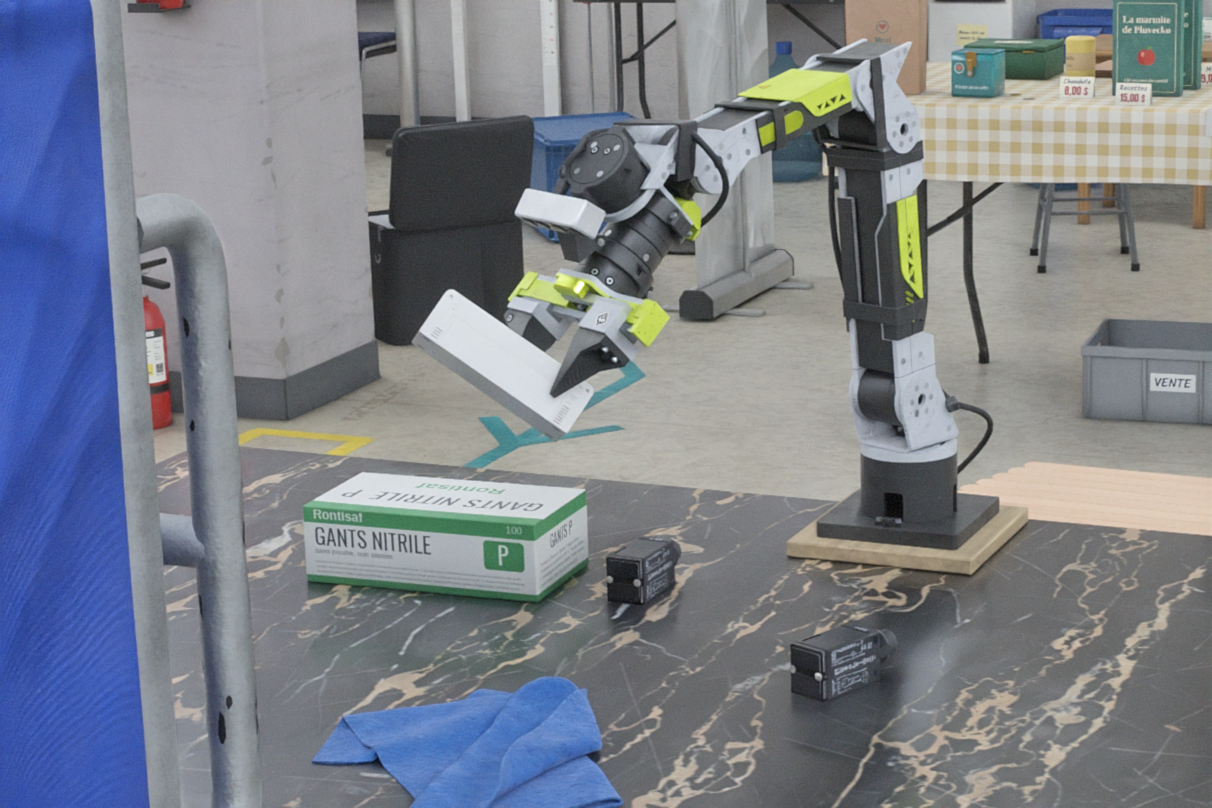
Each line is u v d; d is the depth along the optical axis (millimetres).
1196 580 2453
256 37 6125
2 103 1098
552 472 5794
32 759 1144
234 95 6185
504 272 7175
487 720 2123
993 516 2617
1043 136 5751
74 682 1174
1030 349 6790
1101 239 8223
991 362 6665
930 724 2119
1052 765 2026
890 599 2430
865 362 2547
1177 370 5990
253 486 2883
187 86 6232
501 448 6006
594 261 2262
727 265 7443
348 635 2383
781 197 9186
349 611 2450
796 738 2099
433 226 7026
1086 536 2598
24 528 1131
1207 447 5808
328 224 6449
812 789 1996
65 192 1141
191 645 2371
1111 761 2030
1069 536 2600
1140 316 7126
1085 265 7832
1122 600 2404
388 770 2057
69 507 1162
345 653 2336
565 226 2211
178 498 2847
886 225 2472
